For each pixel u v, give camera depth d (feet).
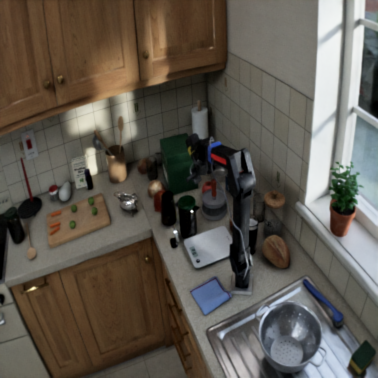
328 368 3.276
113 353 6.317
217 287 4.326
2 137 5.546
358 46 3.630
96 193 6.214
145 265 5.758
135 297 5.960
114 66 5.075
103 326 5.923
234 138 6.282
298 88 4.139
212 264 4.682
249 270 4.200
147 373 6.680
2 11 3.910
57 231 5.305
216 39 5.586
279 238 4.559
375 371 3.077
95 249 5.061
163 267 5.782
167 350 7.110
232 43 5.578
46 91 4.717
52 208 5.945
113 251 5.367
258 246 4.872
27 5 4.081
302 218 4.641
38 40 4.353
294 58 4.065
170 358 6.949
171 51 5.371
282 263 4.415
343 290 3.937
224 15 5.460
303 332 3.529
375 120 3.634
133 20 4.881
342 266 3.895
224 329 3.847
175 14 5.121
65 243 5.186
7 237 5.376
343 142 4.182
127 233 5.299
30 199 6.025
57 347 5.666
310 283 4.160
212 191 5.386
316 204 4.519
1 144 5.585
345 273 3.853
